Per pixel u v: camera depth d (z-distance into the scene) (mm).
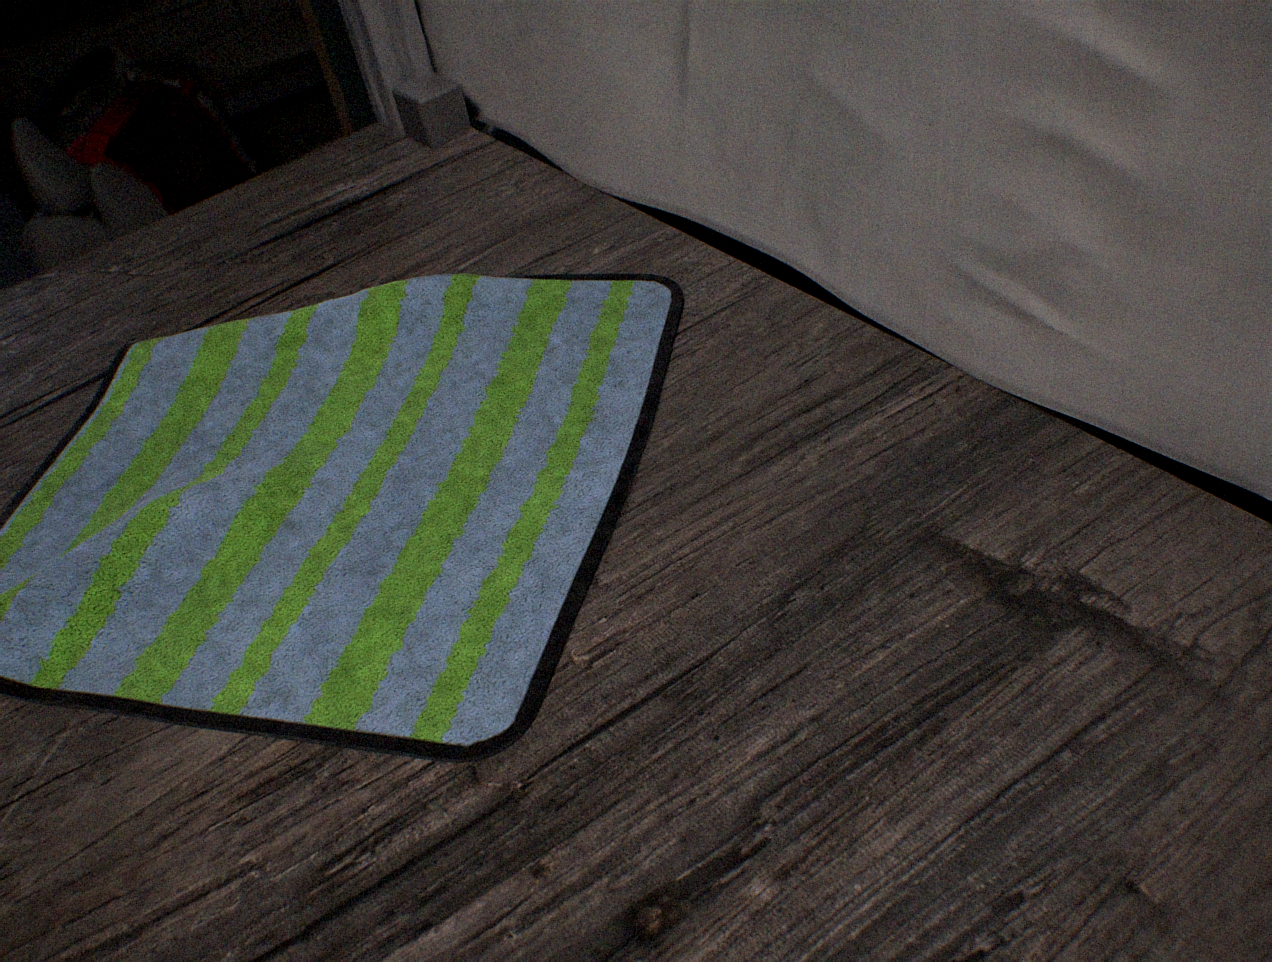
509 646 337
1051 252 343
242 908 289
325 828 303
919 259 391
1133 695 295
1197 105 286
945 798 282
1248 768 275
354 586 365
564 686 326
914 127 361
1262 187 285
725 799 291
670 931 268
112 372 475
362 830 301
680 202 505
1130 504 343
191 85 2083
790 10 387
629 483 381
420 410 429
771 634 328
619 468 388
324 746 323
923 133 359
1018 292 361
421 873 289
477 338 458
